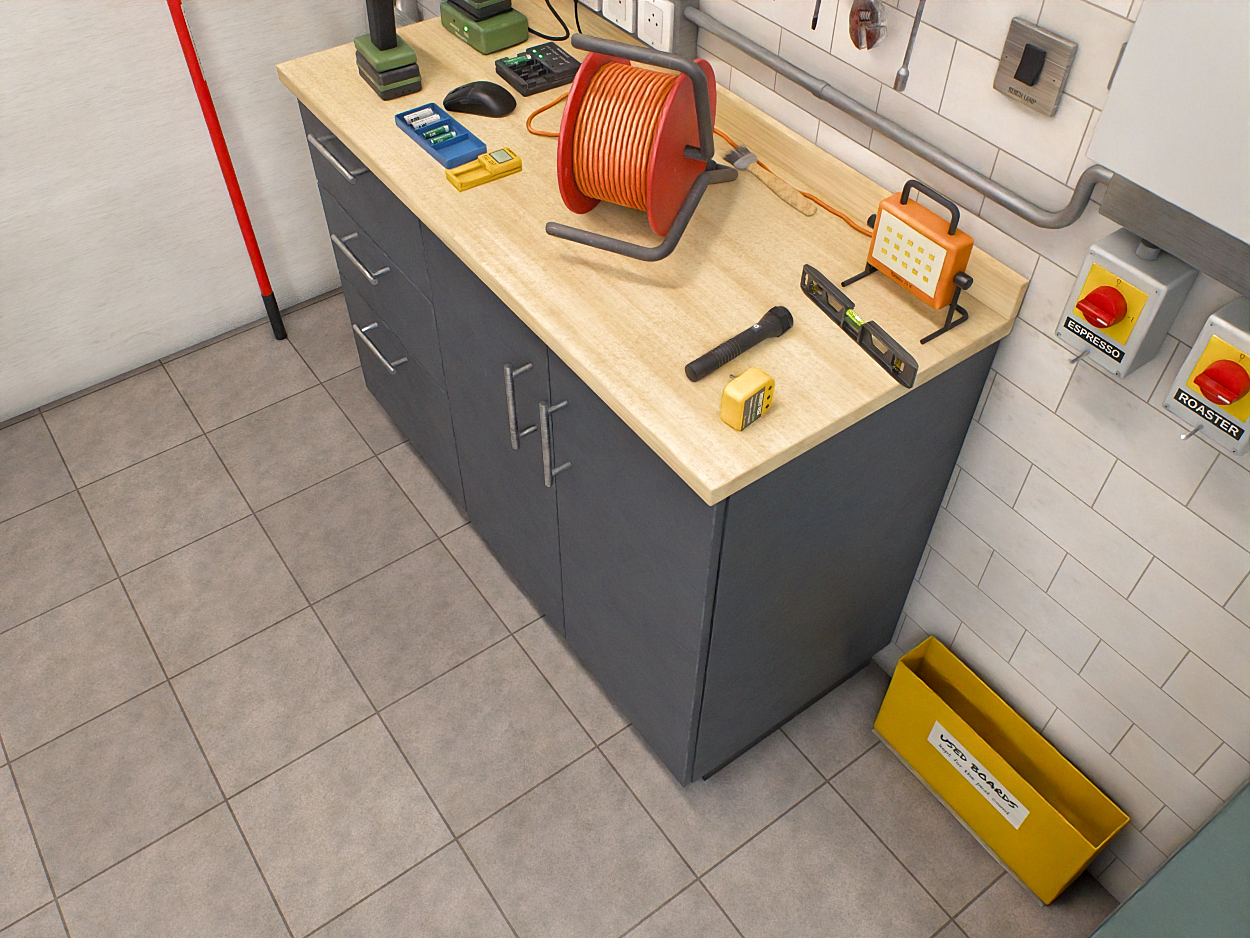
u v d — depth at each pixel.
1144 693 1.467
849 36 1.388
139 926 1.690
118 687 1.989
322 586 2.153
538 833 1.801
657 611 1.503
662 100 1.332
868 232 1.475
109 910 1.707
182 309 2.580
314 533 2.248
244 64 2.297
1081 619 1.508
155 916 1.701
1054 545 1.488
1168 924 0.983
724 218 1.507
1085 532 1.427
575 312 1.361
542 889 1.736
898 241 1.309
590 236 1.368
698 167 1.486
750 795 1.850
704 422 1.225
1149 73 0.939
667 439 1.206
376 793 1.849
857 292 1.393
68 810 1.822
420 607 2.119
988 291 1.361
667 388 1.264
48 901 1.715
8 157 2.122
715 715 1.632
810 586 1.536
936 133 1.339
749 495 1.237
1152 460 1.282
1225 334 1.056
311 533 2.248
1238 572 1.248
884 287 1.400
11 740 1.912
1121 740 1.549
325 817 1.818
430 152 1.609
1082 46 1.119
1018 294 1.322
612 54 1.270
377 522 2.270
